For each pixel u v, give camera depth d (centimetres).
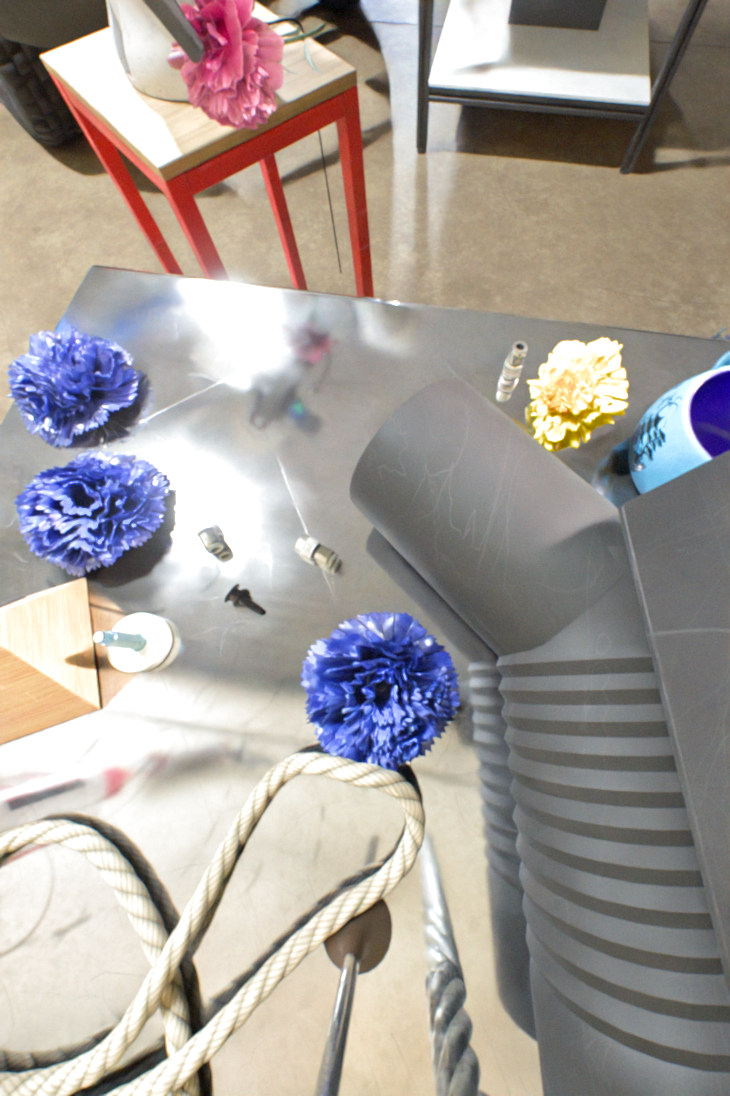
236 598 26.1
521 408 31.8
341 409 32.0
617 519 18.8
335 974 20.9
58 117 166.9
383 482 20.7
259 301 35.8
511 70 162.0
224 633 26.5
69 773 24.0
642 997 13.3
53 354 30.2
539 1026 16.3
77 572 27.4
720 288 154.8
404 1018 20.3
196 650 26.2
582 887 15.0
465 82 159.8
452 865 22.3
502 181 176.2
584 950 14.7
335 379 33.0
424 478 19.5
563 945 15.3
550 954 15.9
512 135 186.3
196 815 23.3
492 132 187.2
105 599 27.4
